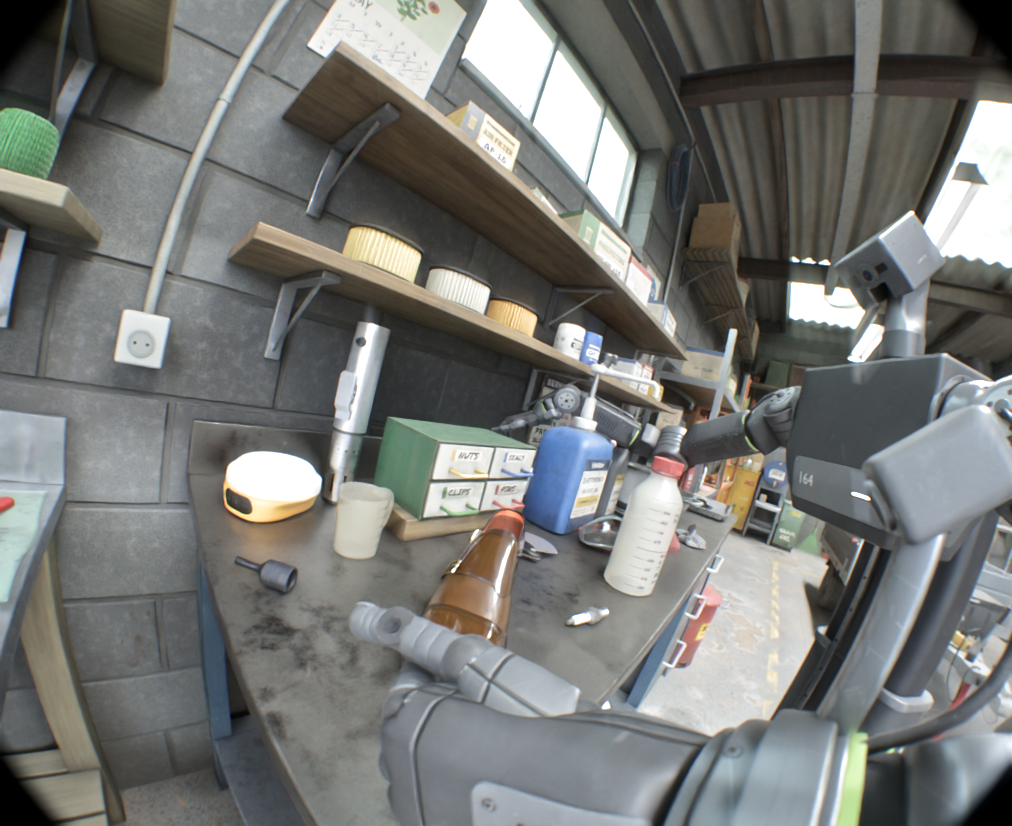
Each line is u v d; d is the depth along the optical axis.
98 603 0.426
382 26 0.542
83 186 0.314
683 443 0.798
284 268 0.496
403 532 0.556
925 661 0.297
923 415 0.279
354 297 0.648
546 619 0.442
